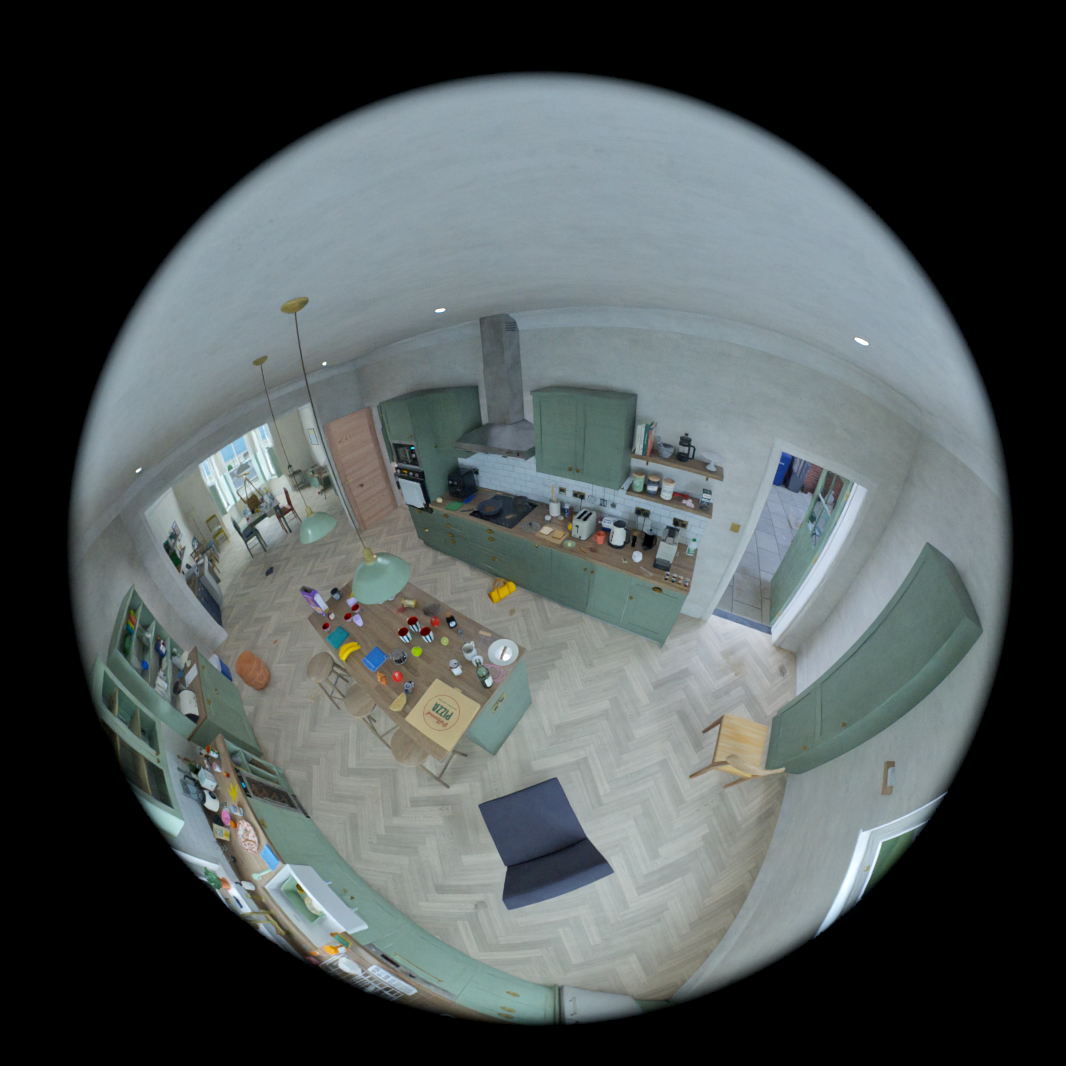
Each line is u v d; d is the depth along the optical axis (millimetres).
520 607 3227
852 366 824
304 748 1735
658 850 1213
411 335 2377
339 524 4868
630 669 2548
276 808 881
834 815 547
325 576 3699
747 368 1437
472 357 2550
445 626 1951
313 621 1938
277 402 2642
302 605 3221
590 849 1015
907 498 891
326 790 1471
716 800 1434
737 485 1979
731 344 1400
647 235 393
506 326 1999
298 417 6027
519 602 3286
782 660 2321
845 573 1650
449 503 3322
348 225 204
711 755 1764
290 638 2761
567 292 1190
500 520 2967
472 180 181
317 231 172
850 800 506
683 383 1780
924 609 474
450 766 1868
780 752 1398
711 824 1277
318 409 3300
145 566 1126
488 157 123
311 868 569
